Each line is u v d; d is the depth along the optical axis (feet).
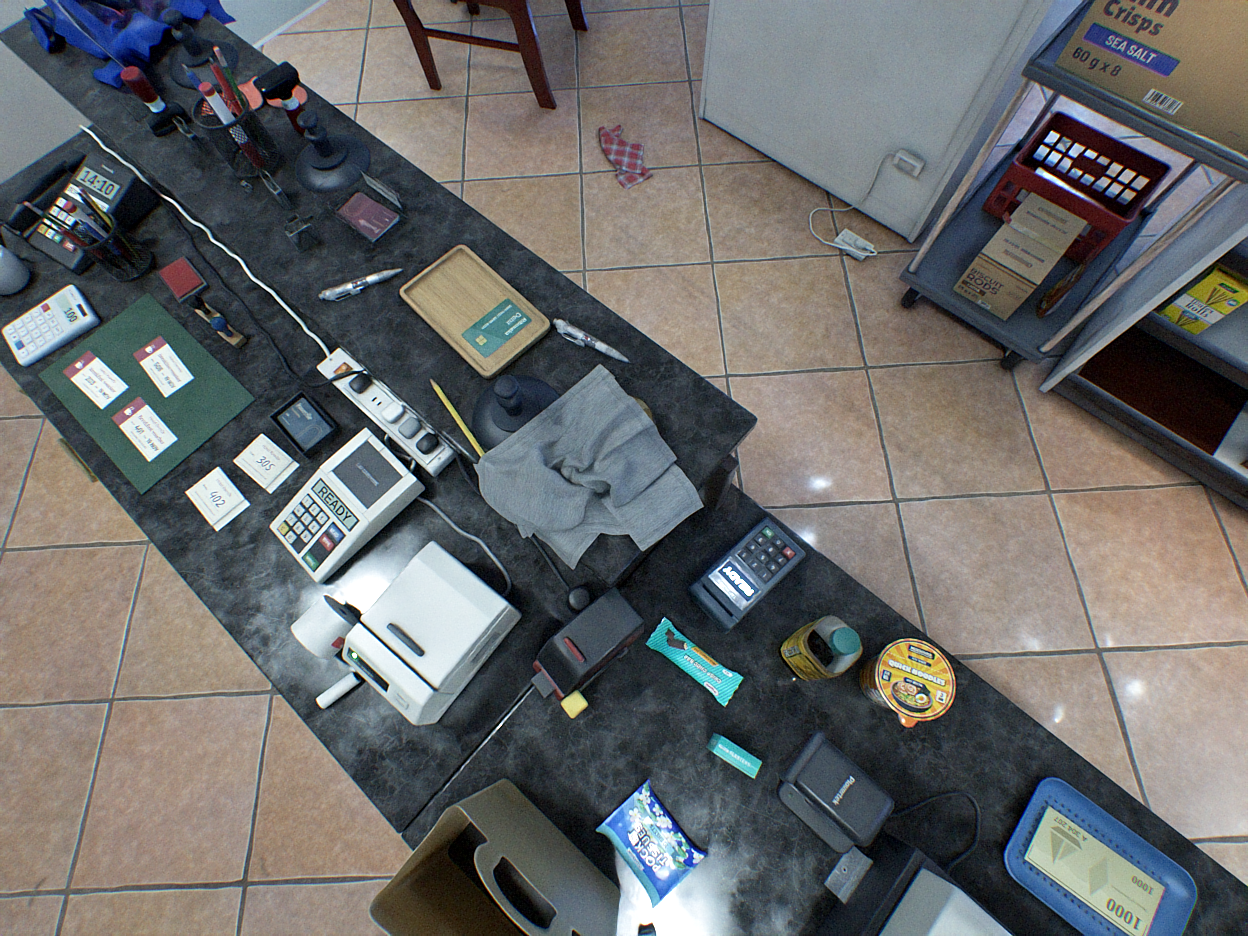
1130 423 5.881
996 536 5.920
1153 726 5.287
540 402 2.656
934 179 6.377
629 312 6.983
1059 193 5.974
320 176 3.177
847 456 6.268
